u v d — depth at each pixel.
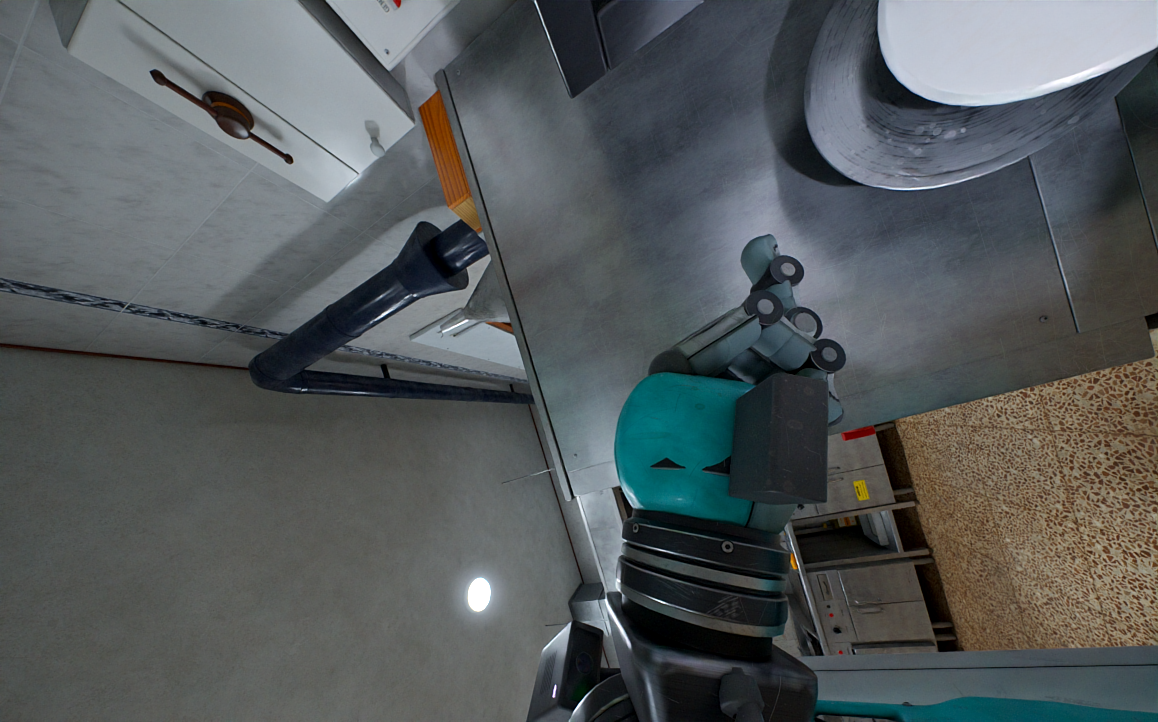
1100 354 0.362
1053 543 1.360
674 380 0.098
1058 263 0.365
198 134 0.603
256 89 0.516
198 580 1.153
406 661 1.743
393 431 2.064
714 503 0.093
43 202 0.634
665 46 0.469
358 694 1.501
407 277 0.901
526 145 0.556
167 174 0.650
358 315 1.001
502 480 2.997
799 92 0.424
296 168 0.645
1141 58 0.271
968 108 0.310
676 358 0.104
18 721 0.818
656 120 0.484
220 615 1.178
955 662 0.296
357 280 1.108
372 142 0.625
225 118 0.515
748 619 0.085
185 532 1.155
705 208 0.476
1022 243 0.372
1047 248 0.366
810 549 2.740
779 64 0.428
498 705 2.235
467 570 2.312
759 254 0.142
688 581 0.090
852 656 0.335
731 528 0.093
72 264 0.769
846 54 0.343
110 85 0.512
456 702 1.949
